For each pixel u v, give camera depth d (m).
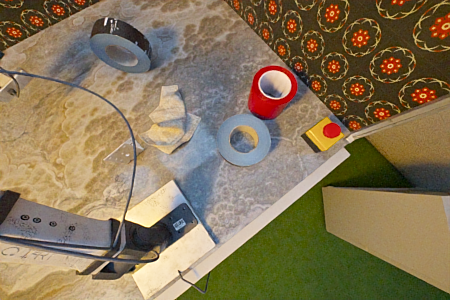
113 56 0.453
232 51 0.530
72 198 0.423
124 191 0.428
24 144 0.456
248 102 0.469
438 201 0.572
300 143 0.459
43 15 0.522
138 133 0.465
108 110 0.481
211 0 0.580
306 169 0.443
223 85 0.501
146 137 0.451
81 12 0.567
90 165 0.443
